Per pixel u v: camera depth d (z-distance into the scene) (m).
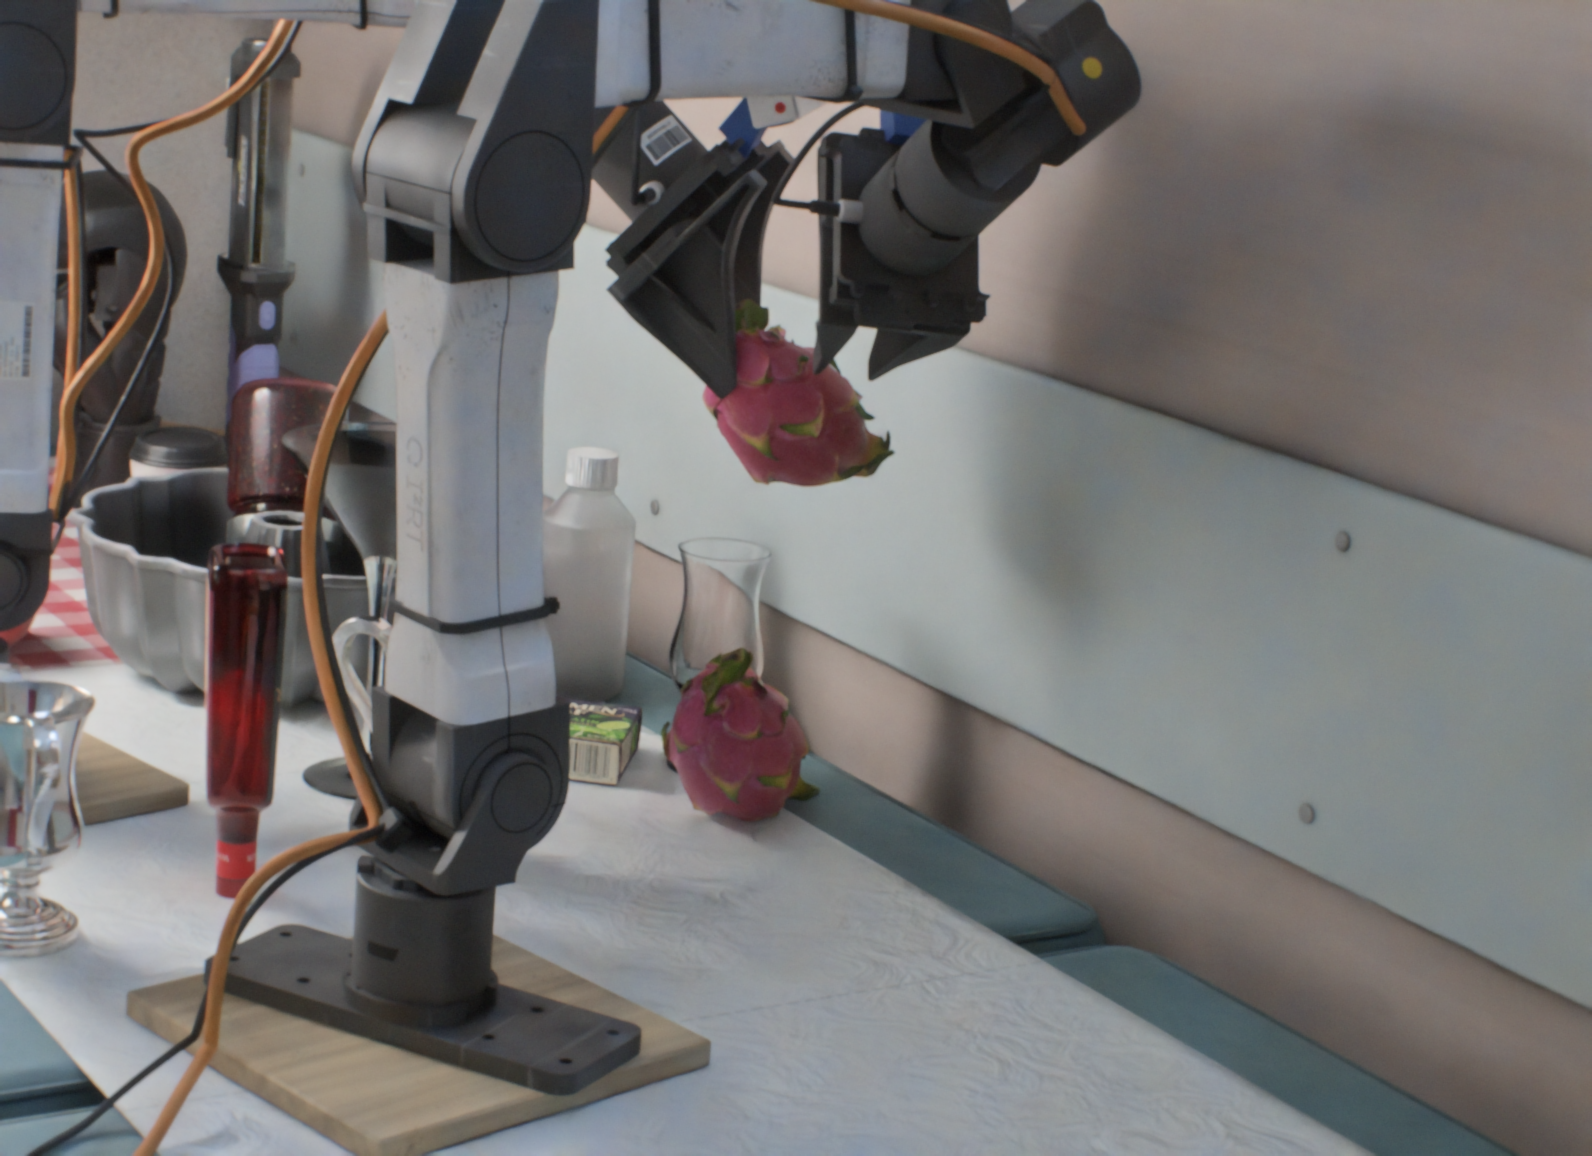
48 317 1.589
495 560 1.312
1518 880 1.404
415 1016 1.340
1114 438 1.633
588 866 1.624
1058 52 1.450
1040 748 1.726
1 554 1.595
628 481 2.078
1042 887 1.654
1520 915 1.404
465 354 1.272
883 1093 1.370
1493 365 1.412
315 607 1.398
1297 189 1.517
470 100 1.245
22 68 1.529
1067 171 1.671
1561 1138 1.407
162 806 1.649
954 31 1.292
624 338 2.070
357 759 1.363
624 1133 1.306
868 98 1.452
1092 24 1.459
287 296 2.541
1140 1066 1.423
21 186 1.560
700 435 1.994
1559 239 1.373
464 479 1.291
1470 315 1.423
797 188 1.899
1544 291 1.382
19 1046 1.340
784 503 1.913
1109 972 1.541
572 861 1.630
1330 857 1.511
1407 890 1.466
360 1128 1.259
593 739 1.750
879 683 1.859
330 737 1.801
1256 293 1.547
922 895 1.624
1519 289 1.395
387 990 1.344
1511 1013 1.429
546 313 1.287
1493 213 1.406
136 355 2.223
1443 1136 1.376
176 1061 1.338
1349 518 1.484
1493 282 1.409
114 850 1.587
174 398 2.600
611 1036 1.348
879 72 1.366
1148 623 1.619
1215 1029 1.479
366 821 1.375
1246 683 1.556
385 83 1.294
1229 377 1.569
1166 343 1.610
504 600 1.319
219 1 1.566
